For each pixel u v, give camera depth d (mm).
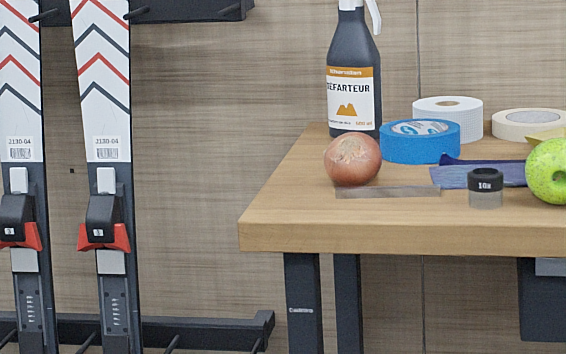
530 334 1247
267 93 1683
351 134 1312
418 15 1604
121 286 1654
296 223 1201
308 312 1297
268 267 1775
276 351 1820
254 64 1673
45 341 1700
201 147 1734
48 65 1745
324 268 1754
